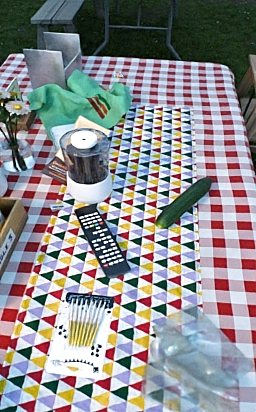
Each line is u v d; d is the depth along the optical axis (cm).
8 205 61.8
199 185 67.2
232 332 51.2
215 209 67.9
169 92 97.8
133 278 57.1
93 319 51.9
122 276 57.3
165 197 69.9
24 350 49.0
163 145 81.4
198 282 56.8
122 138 83.1
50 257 59.7
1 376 46.3
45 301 54.3
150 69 107.1
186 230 64.1
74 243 61.8
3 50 273.9
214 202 69.2
